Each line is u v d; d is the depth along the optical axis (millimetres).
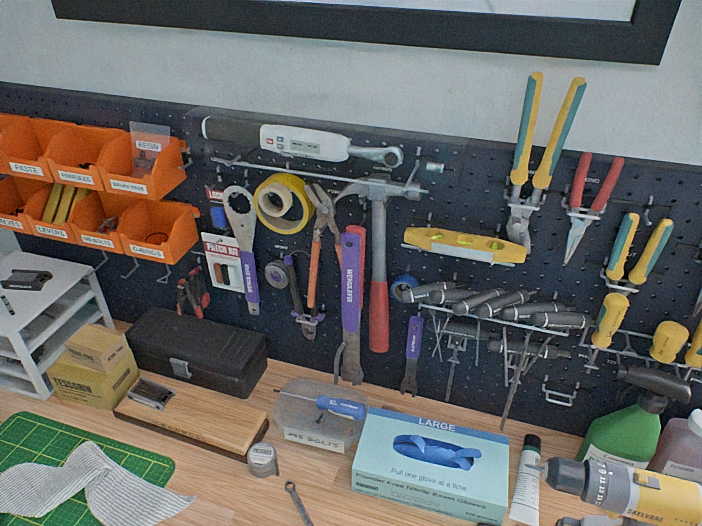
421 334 883
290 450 912
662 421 854
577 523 773
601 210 662
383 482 811
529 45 607
